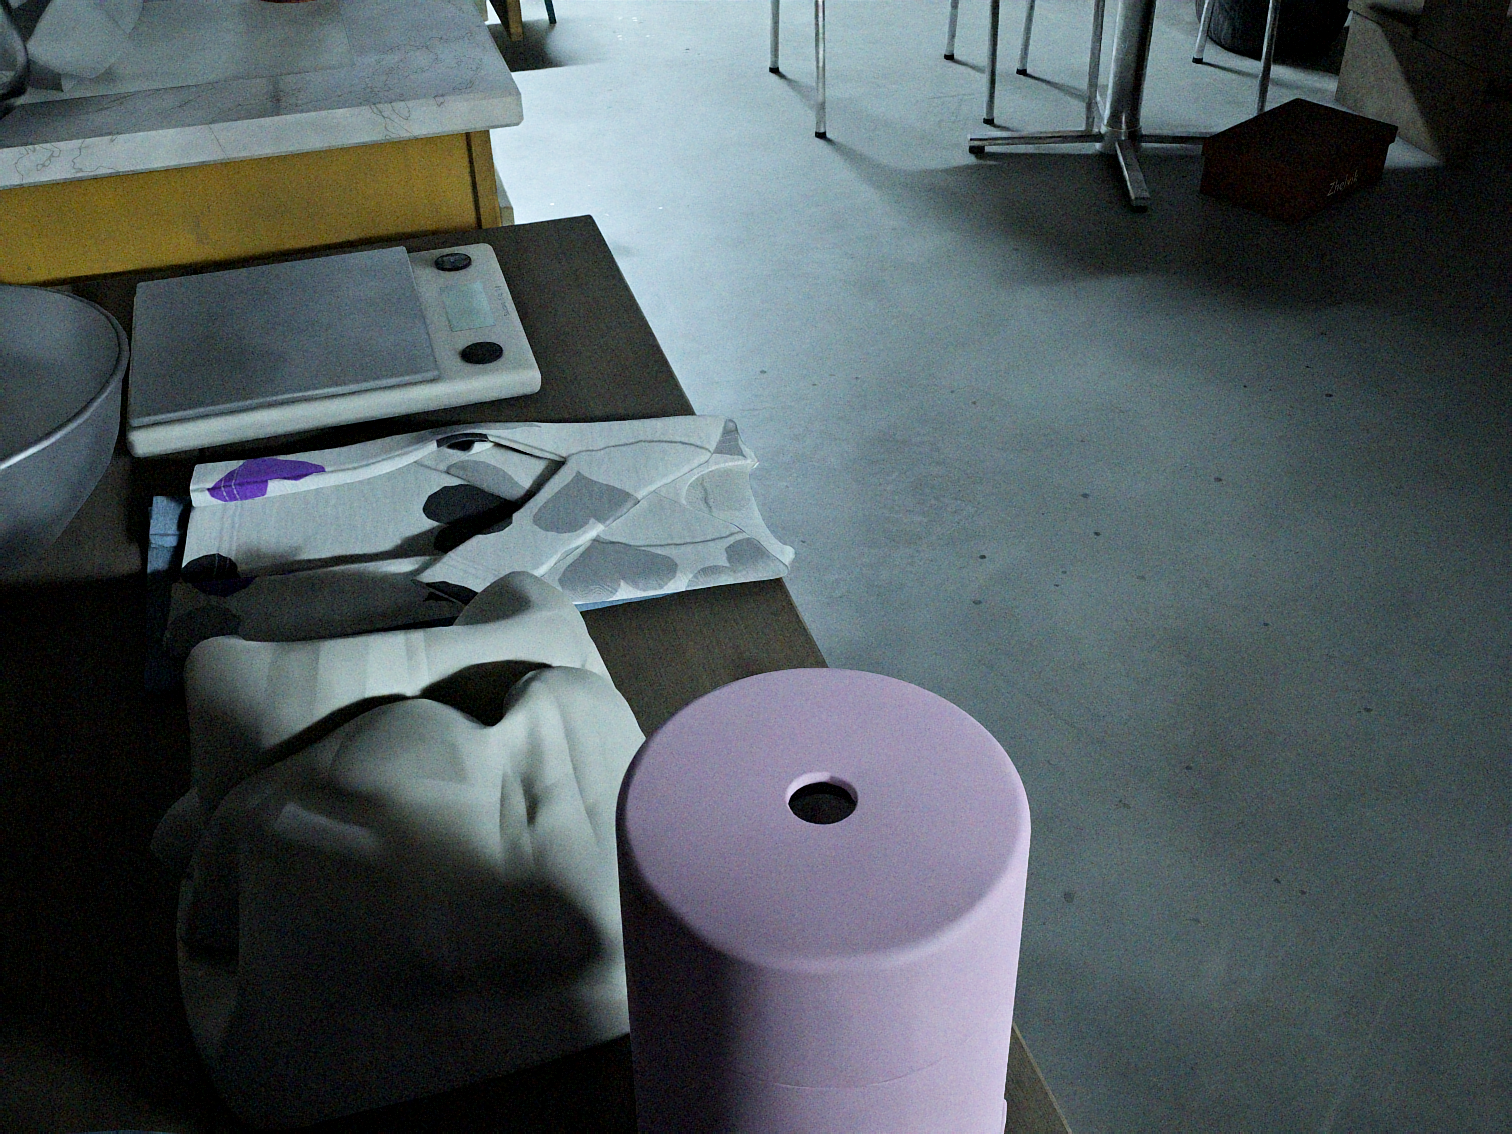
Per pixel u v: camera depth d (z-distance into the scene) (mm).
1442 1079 1379
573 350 857
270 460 736
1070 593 1960
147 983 510
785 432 2288
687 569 669
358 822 470
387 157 1036
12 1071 484
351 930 450
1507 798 1657
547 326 881
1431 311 2558
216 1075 453
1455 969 1476
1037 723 1766
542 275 934
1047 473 2185
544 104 3425
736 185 3039
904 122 3297
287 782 480
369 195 1047
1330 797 1663
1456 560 2002
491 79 1043
